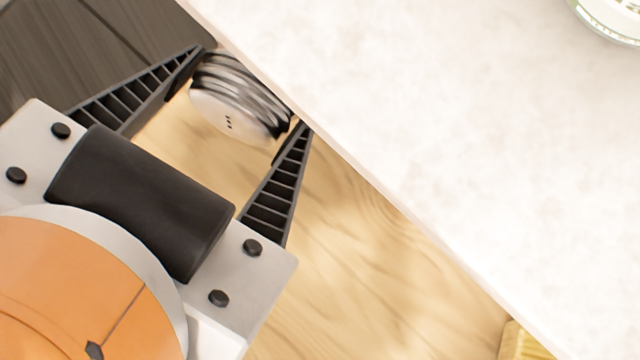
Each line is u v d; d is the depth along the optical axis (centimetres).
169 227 52.4
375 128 43.1
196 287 52.6
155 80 64.3
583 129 43.0
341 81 43.2
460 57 43.2
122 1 183.5
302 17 43.3
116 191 52.4
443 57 43.2
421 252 105.8
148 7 183.5
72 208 51.1
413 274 105.7
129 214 52.3
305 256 105.8
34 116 55.6
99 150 52.9
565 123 43.0
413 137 43.0
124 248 50.4
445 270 105.7
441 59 43.2
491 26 43.3
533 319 42.6
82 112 60.0
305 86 43.2
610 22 41.0
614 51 43.2
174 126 106.6
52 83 182.7
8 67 182.9
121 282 47.8
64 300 45.9
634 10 39.1
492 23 43.3
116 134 53.9
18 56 183.0
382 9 43.3
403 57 43.2
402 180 42.9
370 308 105.5
